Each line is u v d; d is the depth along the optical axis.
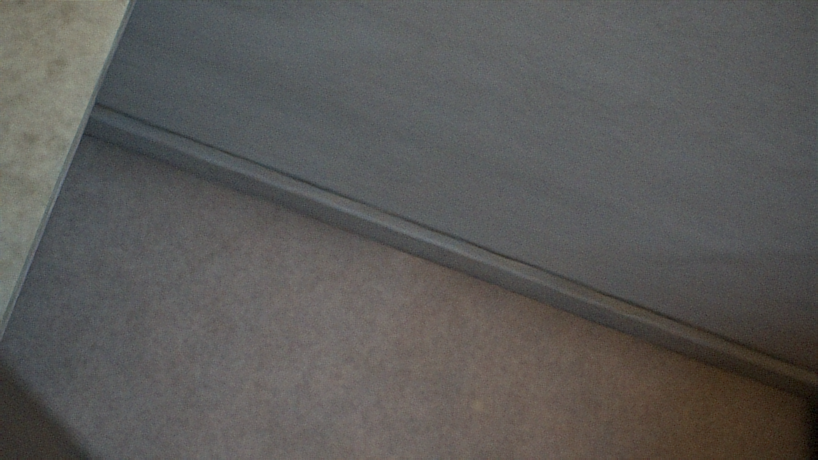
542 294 1.221
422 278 1.228
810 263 0.933
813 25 0.594
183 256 1.174
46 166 0.279
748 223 0.890
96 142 1.164
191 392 1.165
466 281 1.239
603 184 0.905
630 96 0.741
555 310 1.259
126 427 1.147
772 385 1.300
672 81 0.703
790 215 0.849
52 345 1.138
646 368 1.277
